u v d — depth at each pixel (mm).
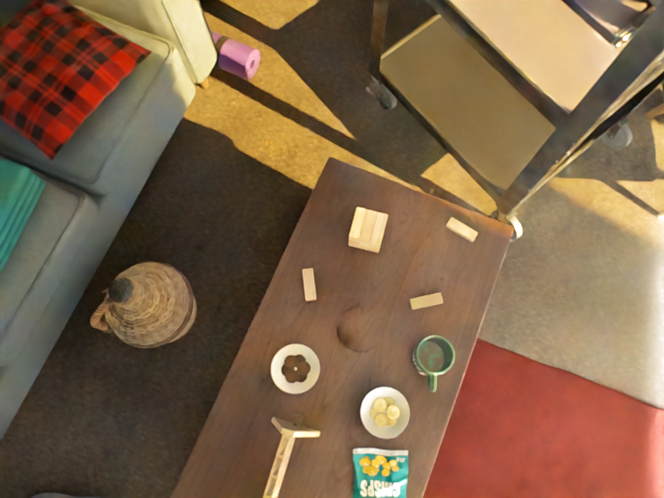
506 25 1192
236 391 1184
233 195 1783
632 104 1669
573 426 1584
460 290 1255
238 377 1193
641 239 1757
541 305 1691
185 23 1469
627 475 1548
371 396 1167
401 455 1143
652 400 1614
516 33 1186
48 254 1293
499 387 1613
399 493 1124
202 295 1687
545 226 1766
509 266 1726
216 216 1762
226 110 1872
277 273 1261
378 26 1512
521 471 1547
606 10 853
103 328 1449
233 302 1682
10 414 1419
